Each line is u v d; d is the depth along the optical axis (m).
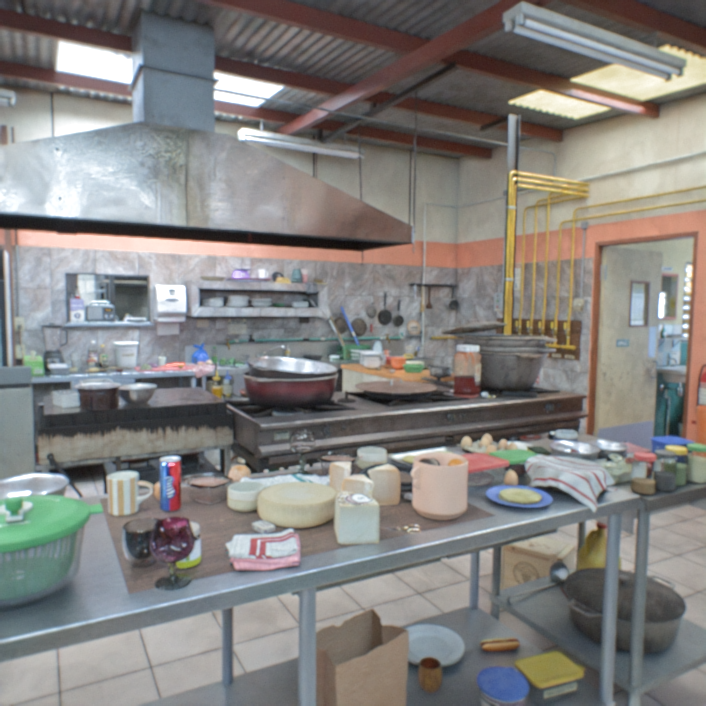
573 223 5.451
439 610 2.828
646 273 5.593
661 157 4.709
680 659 2.057
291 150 5.996
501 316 6.393
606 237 5.185
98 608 1.099
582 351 5.451
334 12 3.280
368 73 4.267
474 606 2.420
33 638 1.013
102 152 3.148
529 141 5.958
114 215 3.201
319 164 6.157
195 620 2.713
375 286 6.530
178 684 2.257
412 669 2.015
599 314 5.344
